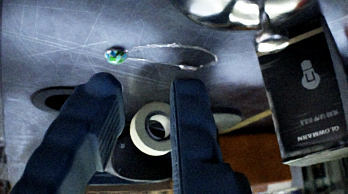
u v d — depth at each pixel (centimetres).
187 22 19.0
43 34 18.2
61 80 24.7
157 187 86.7
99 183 73.5
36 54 20.3
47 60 21.3
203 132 13.6
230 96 32.4
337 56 17.8
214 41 21.5
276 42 9.4
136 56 22.4
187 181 11.2
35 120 33.4
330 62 18.0
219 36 20.9
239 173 34.0
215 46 22.1
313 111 18.1
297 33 20.0
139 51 21.8
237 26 11.4
